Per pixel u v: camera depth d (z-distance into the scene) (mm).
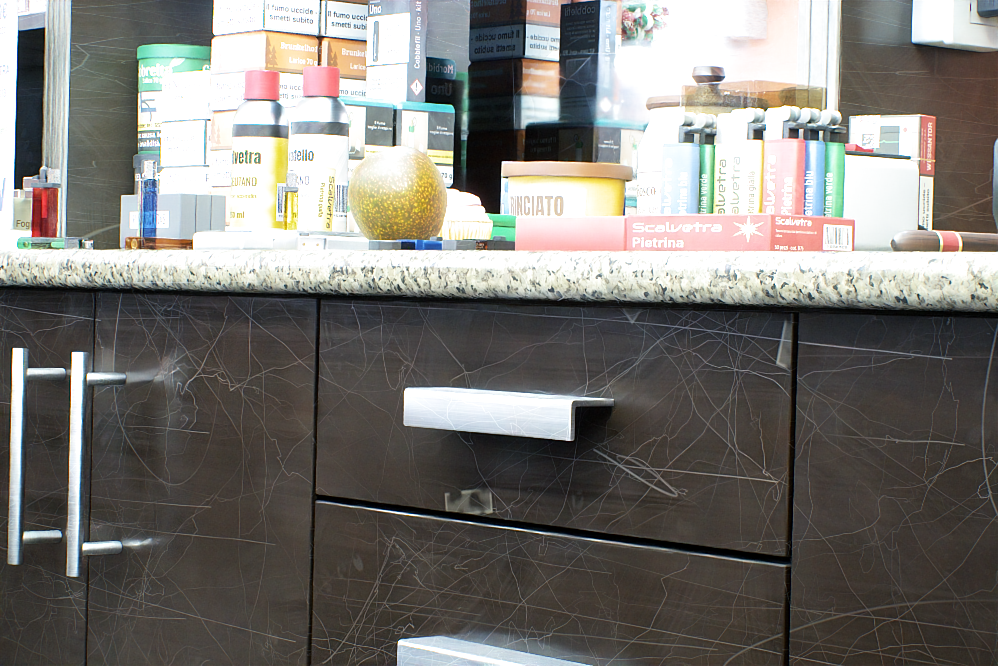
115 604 1910
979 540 1261
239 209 2282
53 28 2753
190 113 2619
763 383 1380
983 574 1259
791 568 1362
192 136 2616
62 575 1973
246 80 2292
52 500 1987
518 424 1489
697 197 1480
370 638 1658
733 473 1397
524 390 1538
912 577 1295
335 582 1689
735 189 1443
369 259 1624
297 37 2546
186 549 1834
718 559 1405
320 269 1664
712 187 1488
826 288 1311
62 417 1977
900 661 1300
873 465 1316
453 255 1560
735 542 1395
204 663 1813
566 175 2126
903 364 1301
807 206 1426
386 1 2529
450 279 1556
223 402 1798
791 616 1361
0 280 2012
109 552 1898
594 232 1526
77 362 1875
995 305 1228
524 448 1537
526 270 1499
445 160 2506
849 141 1722
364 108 2442
